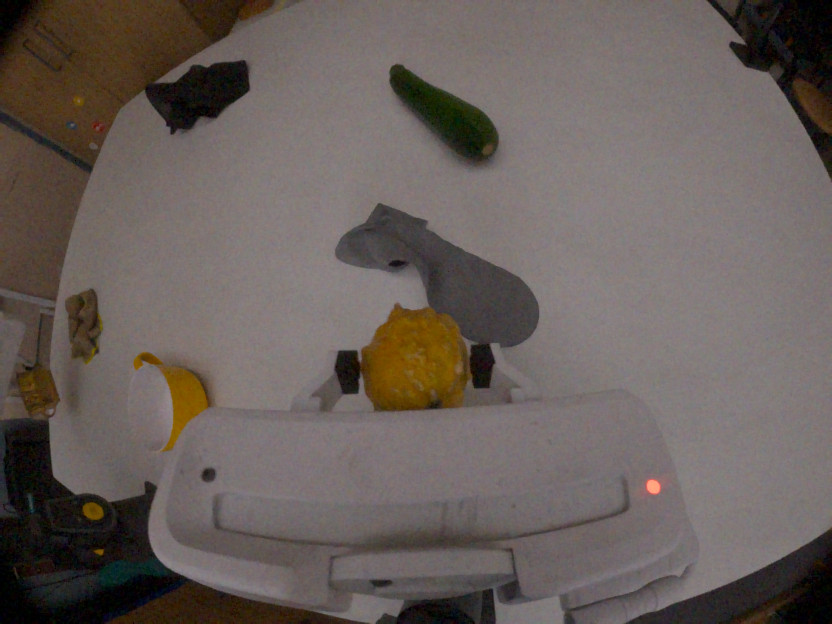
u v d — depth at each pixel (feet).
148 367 0.971
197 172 1.426
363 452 0.350
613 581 0.230
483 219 1.022
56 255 2.549
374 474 0.327
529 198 1.003
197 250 1.287
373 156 1.171
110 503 0.780
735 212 0.820
